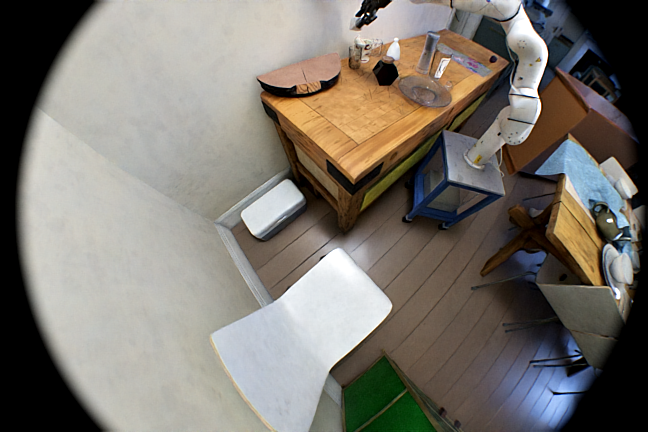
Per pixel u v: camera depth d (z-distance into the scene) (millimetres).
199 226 911
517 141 474
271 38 575
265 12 480
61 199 222
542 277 671
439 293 1081
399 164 835
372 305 688
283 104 663
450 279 1111
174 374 272
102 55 253
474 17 1259
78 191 280
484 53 936
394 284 1124
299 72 666
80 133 324
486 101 1867
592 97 632
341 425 588
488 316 988
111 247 322
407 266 1164
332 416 606
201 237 855
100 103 328
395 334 1004
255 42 551
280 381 390
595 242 421
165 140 586
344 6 618
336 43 766
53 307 127
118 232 369
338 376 921
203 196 936
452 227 1252
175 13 317
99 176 378
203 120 650
